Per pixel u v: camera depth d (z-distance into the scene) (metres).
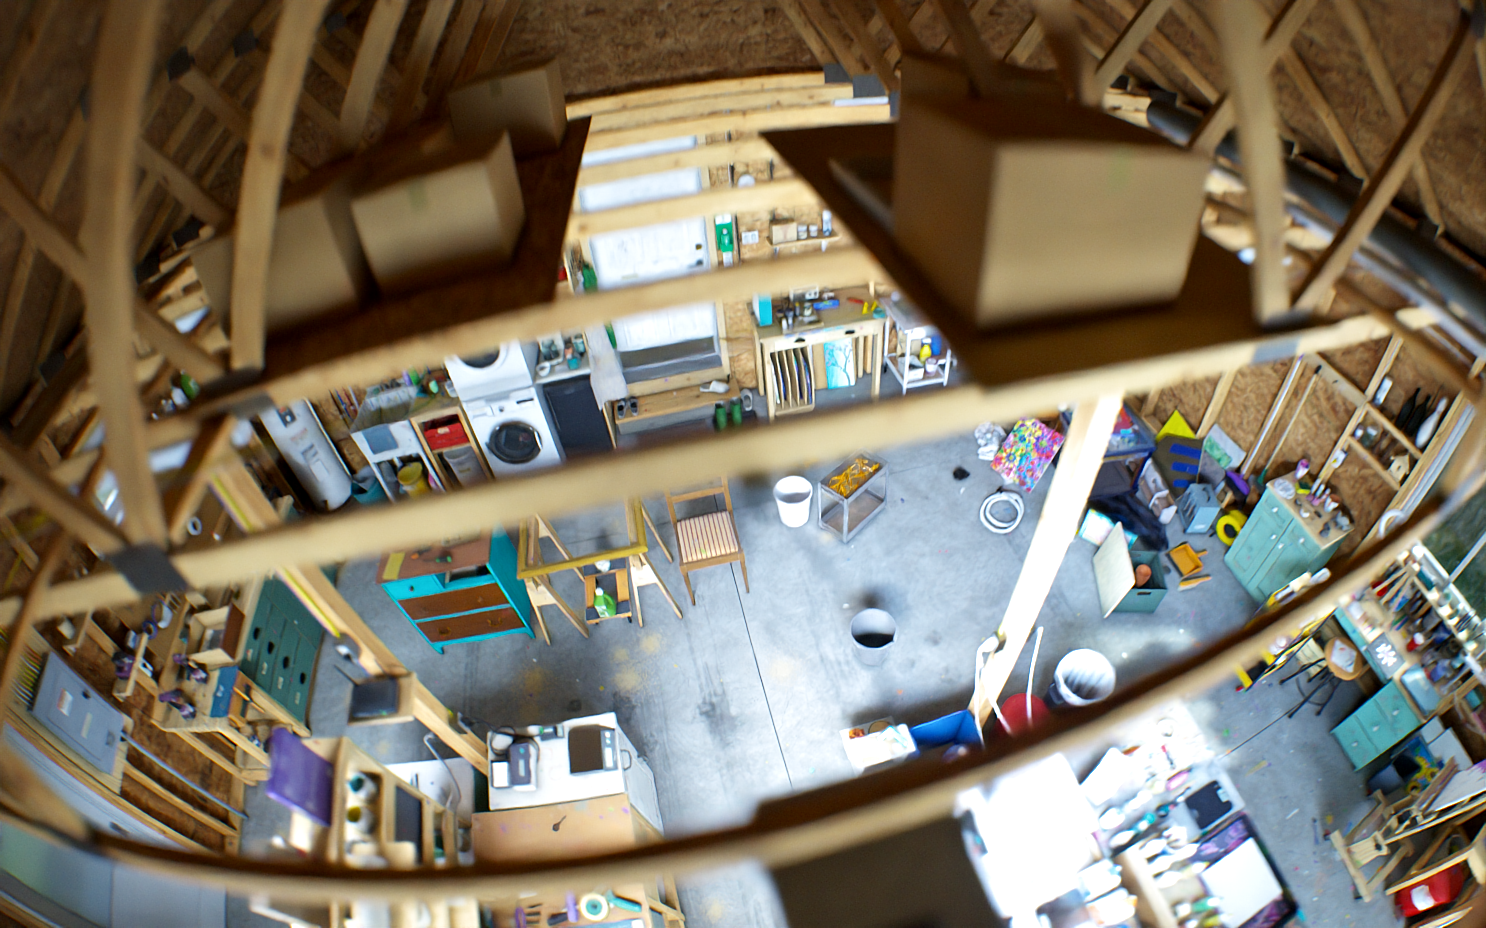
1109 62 1.919
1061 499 1.933
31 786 0.198
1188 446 4.695
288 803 1.124
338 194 1.232
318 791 1.284
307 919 0.944
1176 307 1.311
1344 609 2.857
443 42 3.050
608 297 1.395
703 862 0.531
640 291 1.412
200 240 2.880
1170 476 4.742
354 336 1.283
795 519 4.438
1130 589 3.681
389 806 1.591
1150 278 1.217
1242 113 0.850
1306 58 1.985
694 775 3.114
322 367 1.184
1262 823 2.622
